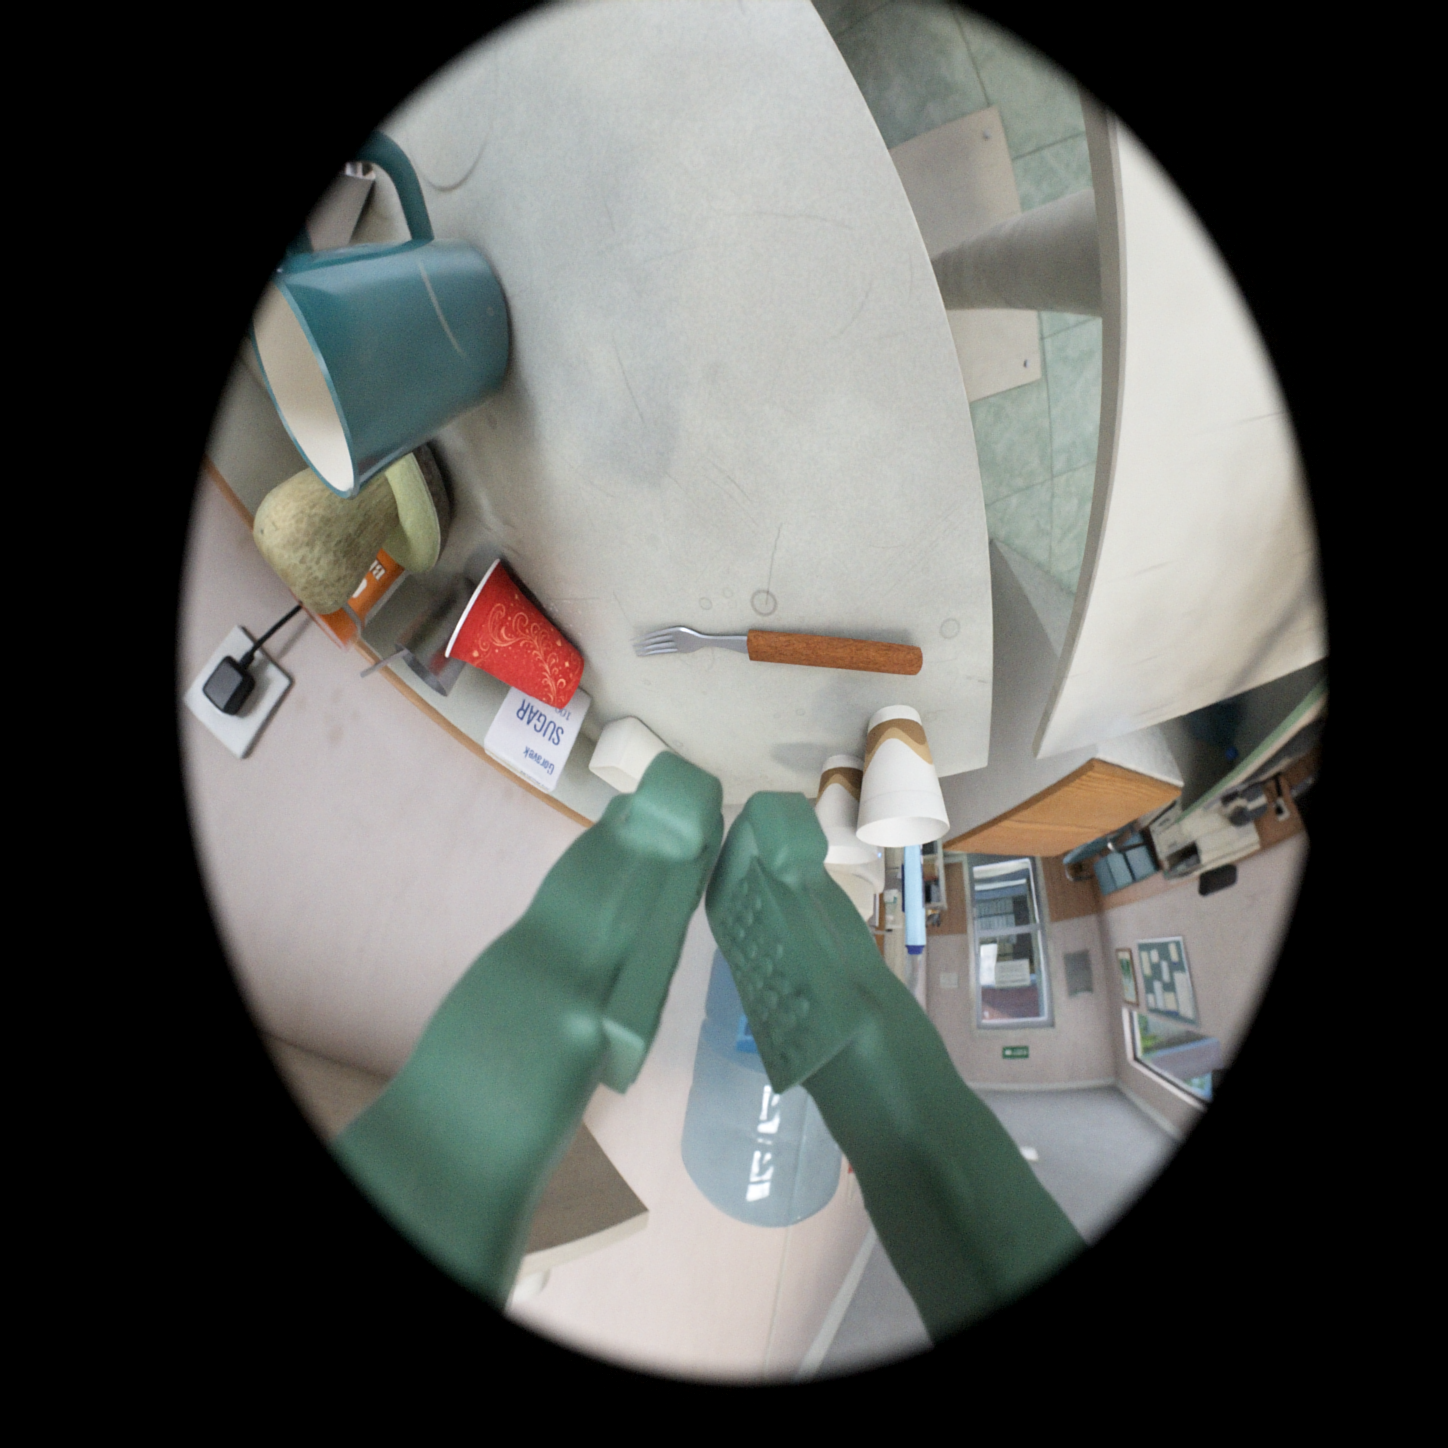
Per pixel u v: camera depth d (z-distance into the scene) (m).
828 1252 0.427
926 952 3.238
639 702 0.306
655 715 0.318
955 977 2.878
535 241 0.067
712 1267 0.216
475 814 0.276
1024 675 0.702
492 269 0.070
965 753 0.261
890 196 0.053
